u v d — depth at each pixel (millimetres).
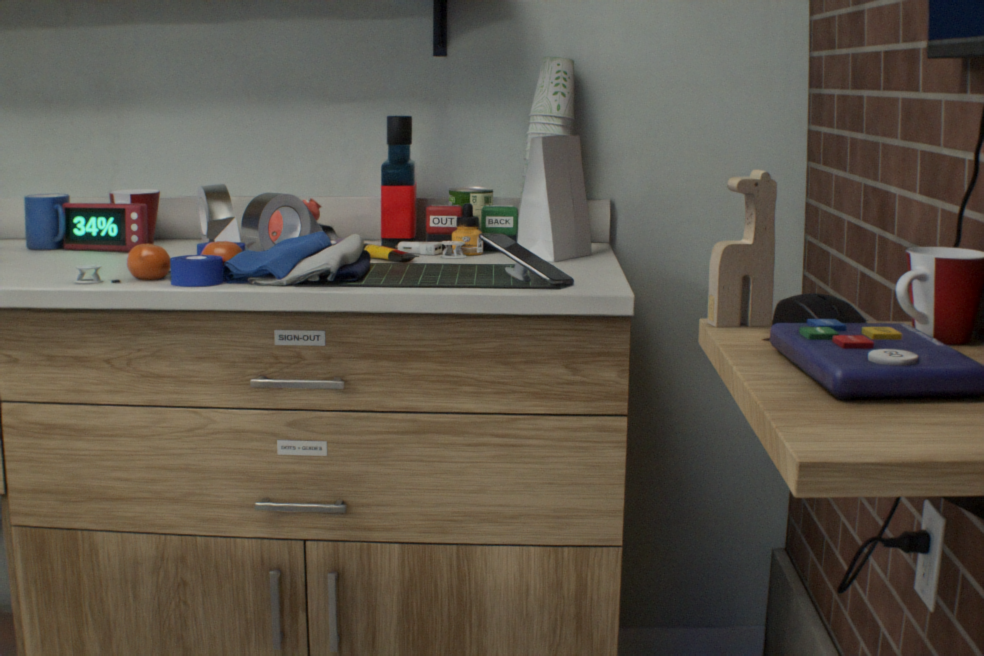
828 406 1126
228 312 1900
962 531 1478
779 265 2459
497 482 1930
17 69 2443
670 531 2559
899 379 1131
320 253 2003
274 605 1944
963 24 1344
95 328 1911
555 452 1919
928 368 1138
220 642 1993
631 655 2593
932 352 1208
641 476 2541
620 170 2439
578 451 1918
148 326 1908
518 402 1908
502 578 1957
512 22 2398
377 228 2454
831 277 2218
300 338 1902
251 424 1928
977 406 1122
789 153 2421
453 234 2249
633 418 2521
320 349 1904
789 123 2411
